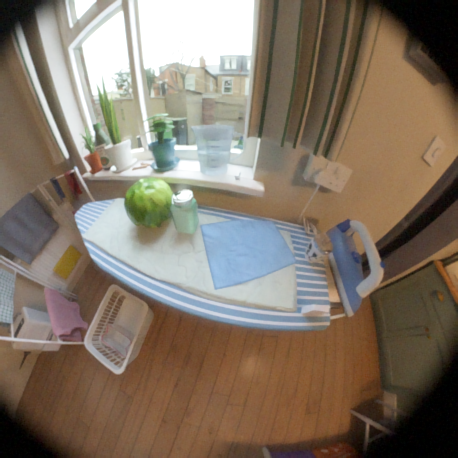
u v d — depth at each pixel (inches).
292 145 7.46
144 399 13.91
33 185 16.77
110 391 12.89
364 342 17.09
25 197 13.43
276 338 28.12
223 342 28.92
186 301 9.63
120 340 25.73
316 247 9.94
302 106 5.11
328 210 14.76
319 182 10.84
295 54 2.55
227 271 11.36
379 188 8.52
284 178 14.29
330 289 17.52
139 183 11.87
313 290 9.45
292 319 8.00
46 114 7.50
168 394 16.35
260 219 15.94
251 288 10.21
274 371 20.64
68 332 15.12
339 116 4.71
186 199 11.50
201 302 9.61
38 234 18.26
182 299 9.73
